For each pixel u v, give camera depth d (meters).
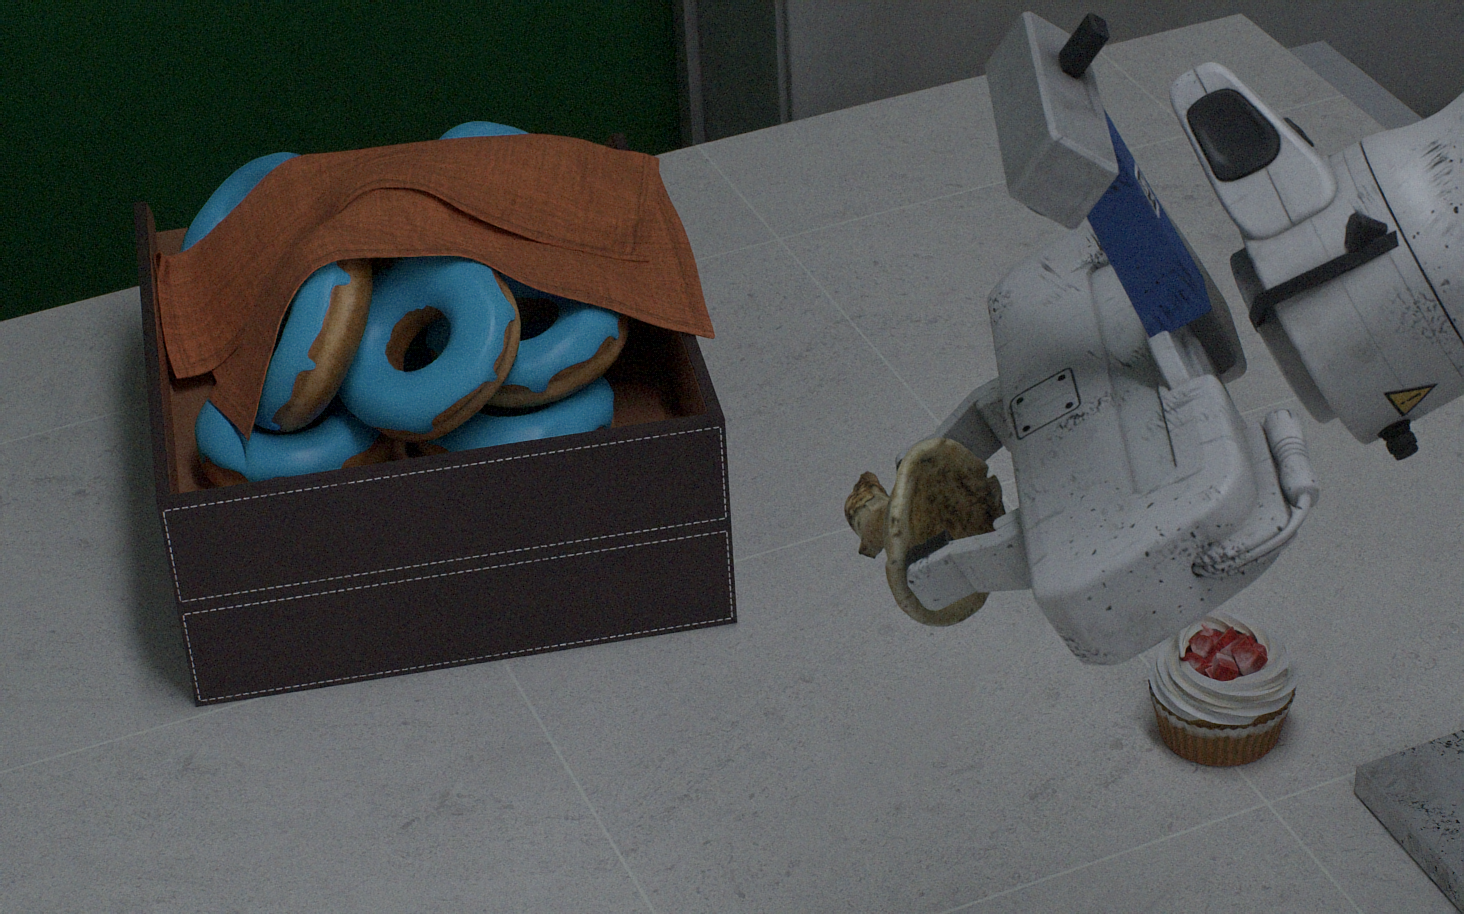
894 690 1.463
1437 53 2.608
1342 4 2.542
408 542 1.447
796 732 1.442
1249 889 1.340
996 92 0.982
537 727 1.455
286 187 1.595
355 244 1.457
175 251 1.691
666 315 1.504
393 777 1.431
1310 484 0.935
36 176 2.424
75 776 1.442
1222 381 1.028
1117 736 1.428
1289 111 1.891
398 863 1.383
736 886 1.360
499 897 1.362
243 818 1.412
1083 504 0.970
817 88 2.380
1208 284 1.066
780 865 1.369
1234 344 1.052
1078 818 1.384
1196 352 1.009
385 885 1.371
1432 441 1.603
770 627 1.507
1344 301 0.959
